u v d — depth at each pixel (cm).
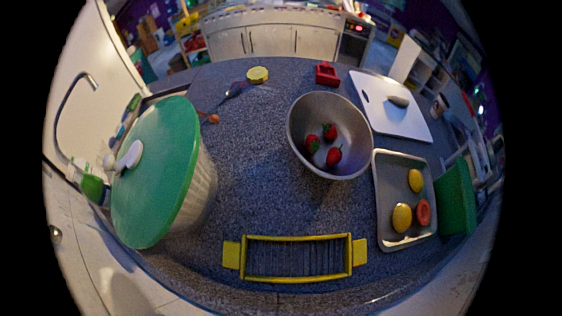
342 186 25.9
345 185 26.0
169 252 21.6
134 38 290.8
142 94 49.0
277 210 25.0
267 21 106.3
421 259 16.3
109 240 12.7
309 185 26.5
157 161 14.1
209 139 32.2
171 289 13.4
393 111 32.4
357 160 24.3
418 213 19.2
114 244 13.2
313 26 105.1
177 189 13.4
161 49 354.1
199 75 45.4
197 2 263.1
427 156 26.8
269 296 16.5
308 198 25.5
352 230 22.4
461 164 12.1
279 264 21.2
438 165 25.0
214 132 32.9
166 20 294.7
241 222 24.4
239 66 44.7
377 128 29.8
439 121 33.0
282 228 23.7
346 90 37.3
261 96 36.9
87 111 18.4
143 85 54.3
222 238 23.2
